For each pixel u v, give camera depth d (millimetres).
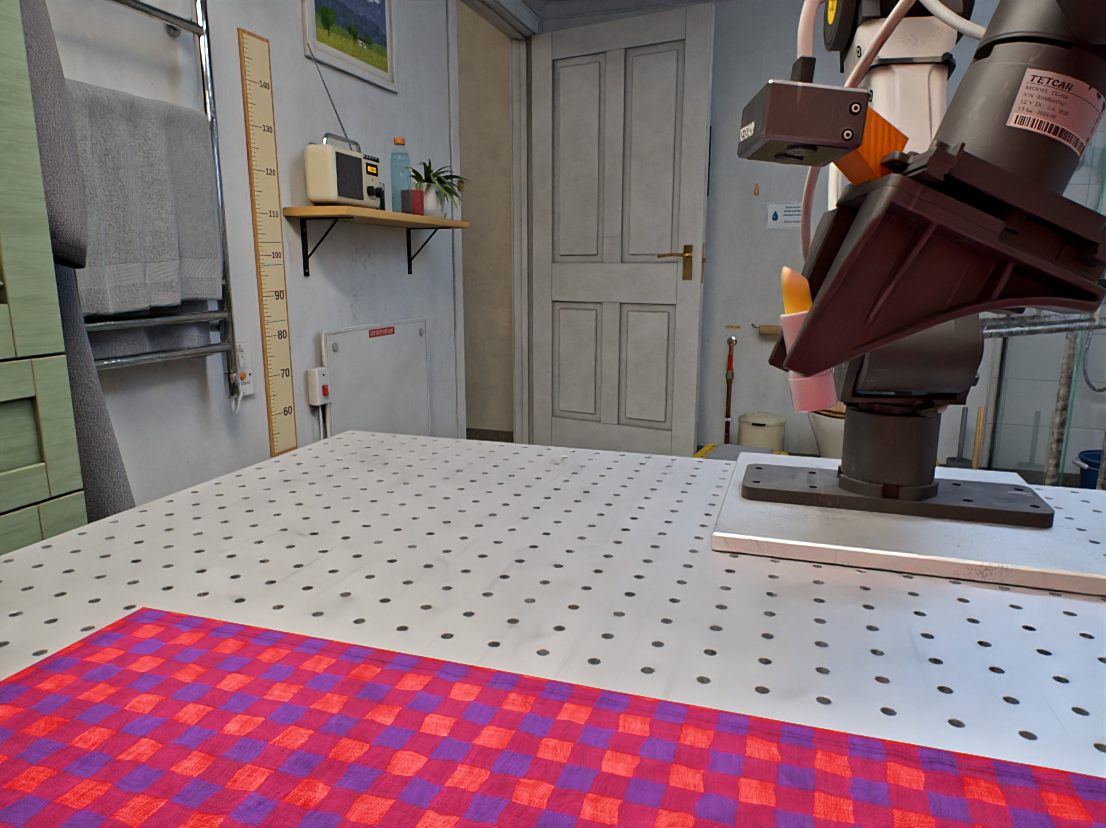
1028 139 294
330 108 2053
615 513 549
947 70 510
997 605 401
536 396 3770
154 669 335
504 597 410
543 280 3632
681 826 241
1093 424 3141
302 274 1986
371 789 258
